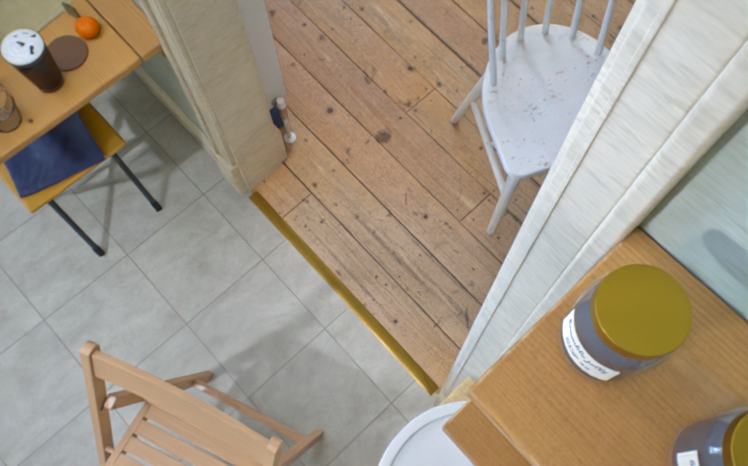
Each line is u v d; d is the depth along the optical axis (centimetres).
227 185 249.3
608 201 66.6
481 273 239.1
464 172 250.9
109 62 178.2
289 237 242.9
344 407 225.1
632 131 57.0
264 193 248.5
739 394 63.5
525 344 64.8
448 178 250.2
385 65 264.8
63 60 177.7
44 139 201.7
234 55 186.6
